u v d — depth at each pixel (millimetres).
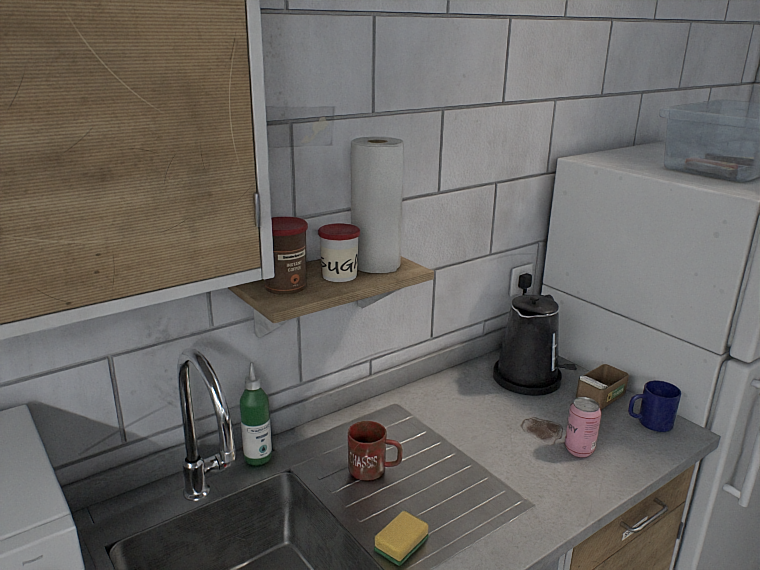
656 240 1559
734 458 1583
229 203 902
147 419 1288
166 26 779
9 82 701
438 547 1171
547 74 1663
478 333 1832
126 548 1183
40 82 719
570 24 1656
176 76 805
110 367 1214
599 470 1382
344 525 1218
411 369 1687
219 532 1298
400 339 1649
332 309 1484
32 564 823
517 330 1630
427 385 1693
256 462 1369
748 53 2233
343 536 1214
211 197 883
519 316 1609
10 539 820
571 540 1206
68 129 751
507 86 1591
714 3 2013
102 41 743
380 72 1357
